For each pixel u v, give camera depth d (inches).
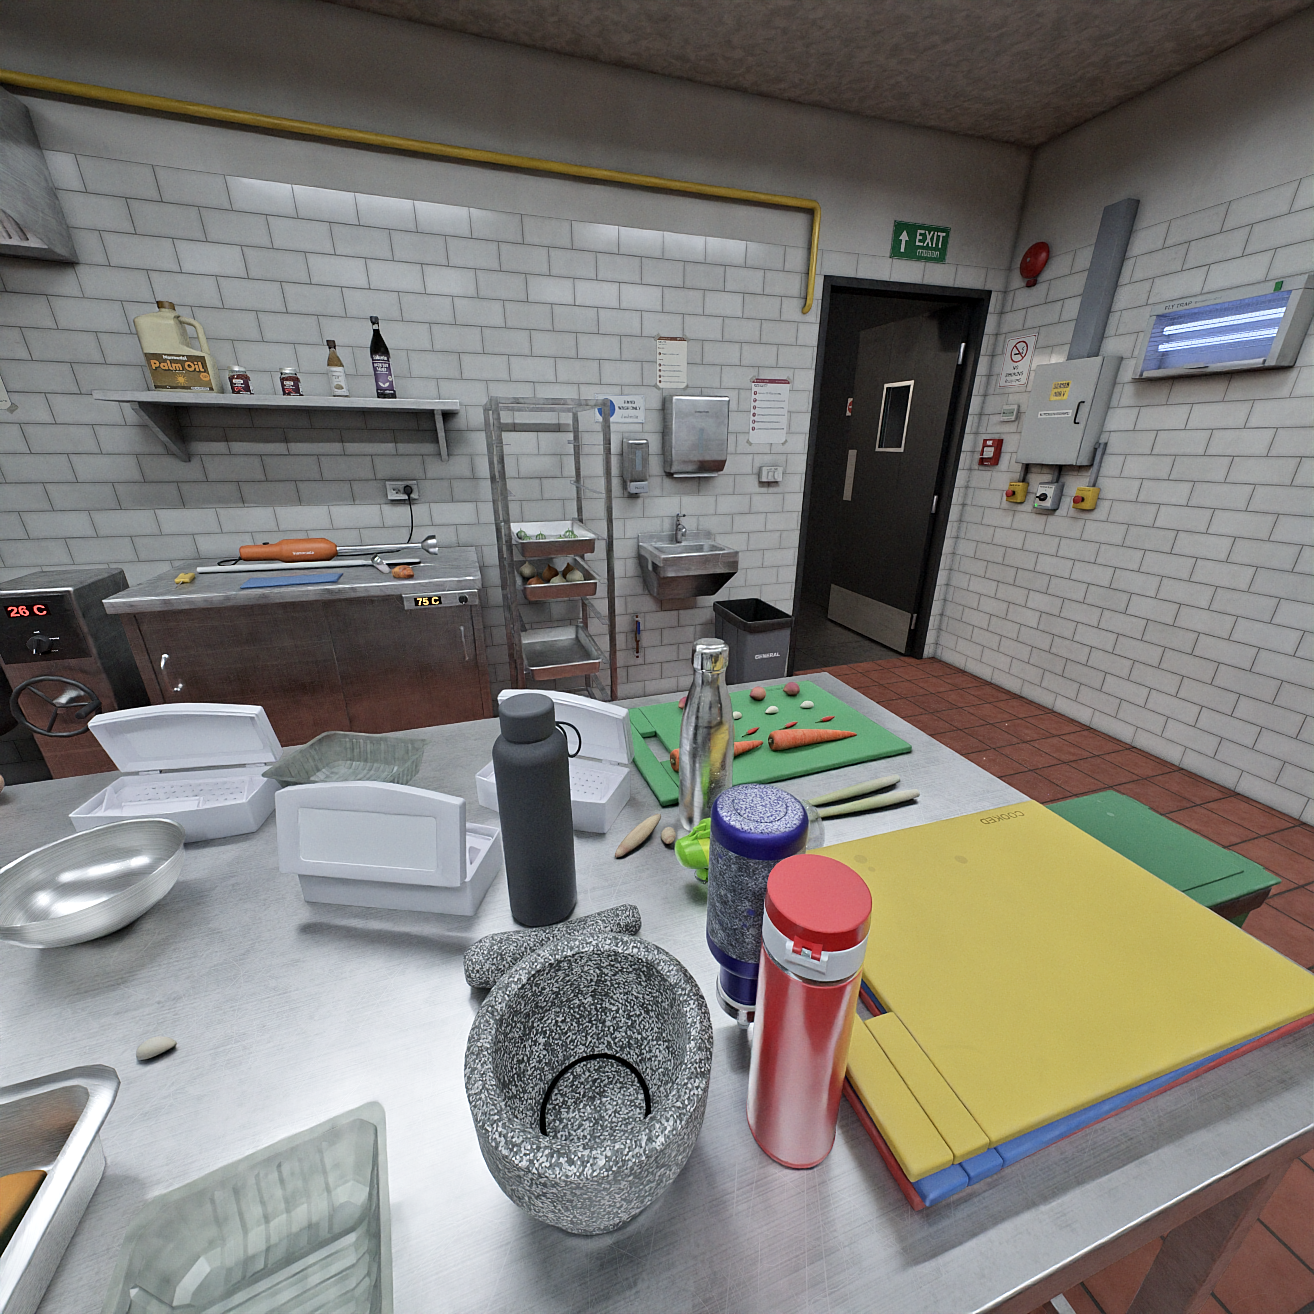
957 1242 14.84
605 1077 17.20
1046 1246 14.80
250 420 88.67
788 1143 15.93
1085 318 105.02
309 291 85.65
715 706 27.18
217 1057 19.15
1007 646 130.90
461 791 33.34
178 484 88.61
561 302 96.42
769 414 114.65
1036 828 28.13
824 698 44.34
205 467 88.92
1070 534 114.64
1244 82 84.81
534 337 96.91
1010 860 25.98
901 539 148.56
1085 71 90.34
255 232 81.65
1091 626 112.83
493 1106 13.35
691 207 97.78
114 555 89.17
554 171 88.75
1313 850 81.35
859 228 107.88
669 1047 16.95
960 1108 16.41
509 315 94.69
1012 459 124.59
